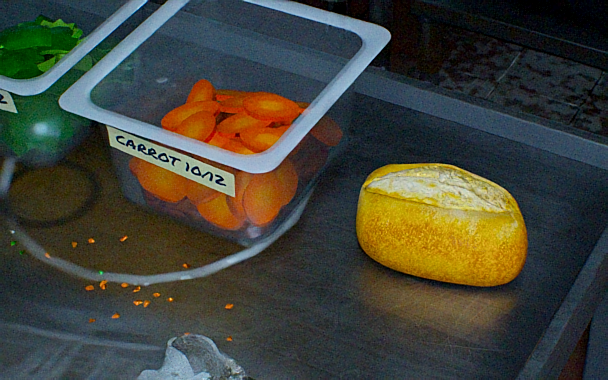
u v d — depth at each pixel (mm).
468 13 2328
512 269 894
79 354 876
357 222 925
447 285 913
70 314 902
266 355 871
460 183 917
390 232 904
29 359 873
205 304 906
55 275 930
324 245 945
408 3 2716
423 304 900
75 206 983
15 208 983
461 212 900
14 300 913
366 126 1041
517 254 894
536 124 1003
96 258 942
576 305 865
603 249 902
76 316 901
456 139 1026
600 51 2238
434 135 1031
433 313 894
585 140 988
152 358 872
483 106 1020
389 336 880
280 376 858
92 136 1042
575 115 2436
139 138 903
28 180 1006
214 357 854
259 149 947
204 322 894
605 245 905
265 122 977
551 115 2437
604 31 2278
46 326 895
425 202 907
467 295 905
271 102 986
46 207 983
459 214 898
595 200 971
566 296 871
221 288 917
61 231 963
